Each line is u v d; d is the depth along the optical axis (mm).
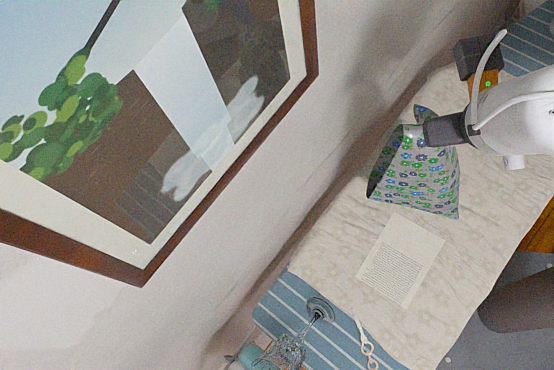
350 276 1063
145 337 783
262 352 1013
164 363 957
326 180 1182
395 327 1016
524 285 1389
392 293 1039
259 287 1267
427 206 884
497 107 423
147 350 828
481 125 463
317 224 1120
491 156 1112
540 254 1869
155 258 604
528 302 1352
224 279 959
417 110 780
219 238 796
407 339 1005
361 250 1079
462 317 1003
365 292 1048
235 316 1233
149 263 601
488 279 1025
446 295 1024
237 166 637
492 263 1033
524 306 1385
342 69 806
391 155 852
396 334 1011
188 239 692
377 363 993
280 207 987
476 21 1597
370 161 1144
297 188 1009
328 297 1054
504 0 1821
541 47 1190
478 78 470
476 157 1116
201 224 699
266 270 1219
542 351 1759
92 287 547
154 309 743
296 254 1098
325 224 1110
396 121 1184
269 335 1051
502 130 437
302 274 1078
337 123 970
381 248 1074
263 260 1132
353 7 692
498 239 1046
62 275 484
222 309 1084
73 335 577
